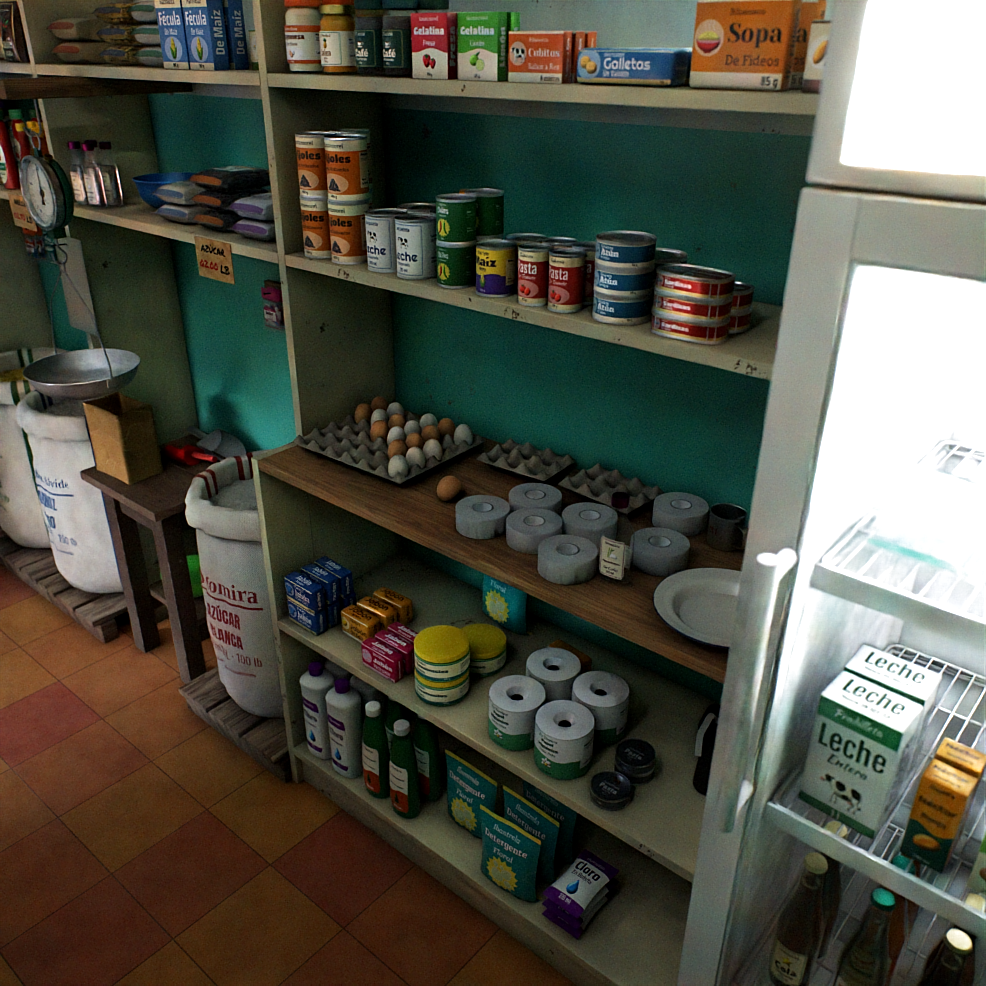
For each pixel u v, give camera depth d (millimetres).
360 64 1468
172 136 2334
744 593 915
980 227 664
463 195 1500
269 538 1937
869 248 720
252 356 2445
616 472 1714
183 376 2674
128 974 1798
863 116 692
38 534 3049
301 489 1965
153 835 2111
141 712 2495
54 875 2010
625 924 1765
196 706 2464
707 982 1164
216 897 1959
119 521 2529
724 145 1387
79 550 2752
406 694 1801
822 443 809
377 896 1962
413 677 1849
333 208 1630
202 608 2600
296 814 2169
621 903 1808
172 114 2301
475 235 1493
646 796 1560
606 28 1447
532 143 1617
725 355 1199
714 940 1127
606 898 1799
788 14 1016
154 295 2525
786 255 1383
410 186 1848
